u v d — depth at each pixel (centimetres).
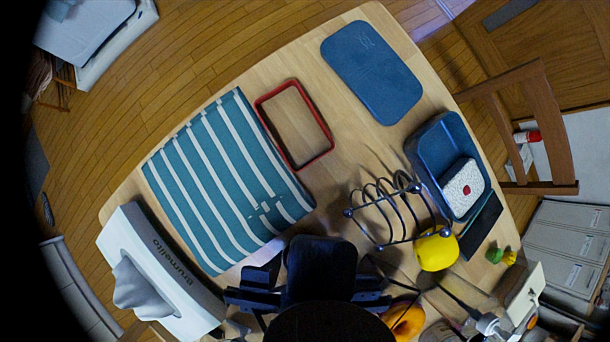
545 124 38.9
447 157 34.7
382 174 32.1
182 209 24.6
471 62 128.3
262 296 15.7
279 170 28.4
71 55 49.2
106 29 63.2
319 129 30.7
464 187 30.7
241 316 24.6
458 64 124.9
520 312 28.5
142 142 79.9
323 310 8.4
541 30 76.7
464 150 33.7
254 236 25.6
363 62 31.9
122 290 13.3
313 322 7.5
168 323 17.1
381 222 31.3
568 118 85.3
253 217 26.6
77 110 66.4
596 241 60.6
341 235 29.8
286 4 103.8
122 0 60.4
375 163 32.0
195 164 25.9
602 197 72.5
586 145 78.1
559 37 68.7
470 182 31.2
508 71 41.8
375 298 17.4
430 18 124.3
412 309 27.3
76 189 61.7
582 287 49.2
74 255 51.9
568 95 80.1
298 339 6.3
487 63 125.4
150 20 81.4
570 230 86.1
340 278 12.0
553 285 68.4
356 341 6.6
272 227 26.3
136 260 17.6
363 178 31.4
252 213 26.8
